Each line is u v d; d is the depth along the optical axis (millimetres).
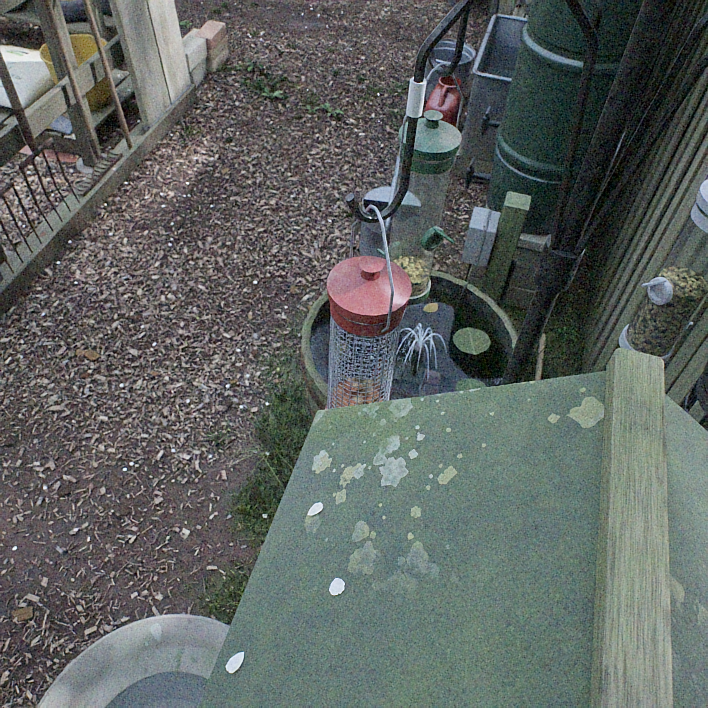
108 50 2848
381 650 366
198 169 3106
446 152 742
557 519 367
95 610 1763
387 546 415
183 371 2306
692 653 327
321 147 3261
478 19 4336
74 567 1847
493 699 317
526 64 1980
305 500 484
